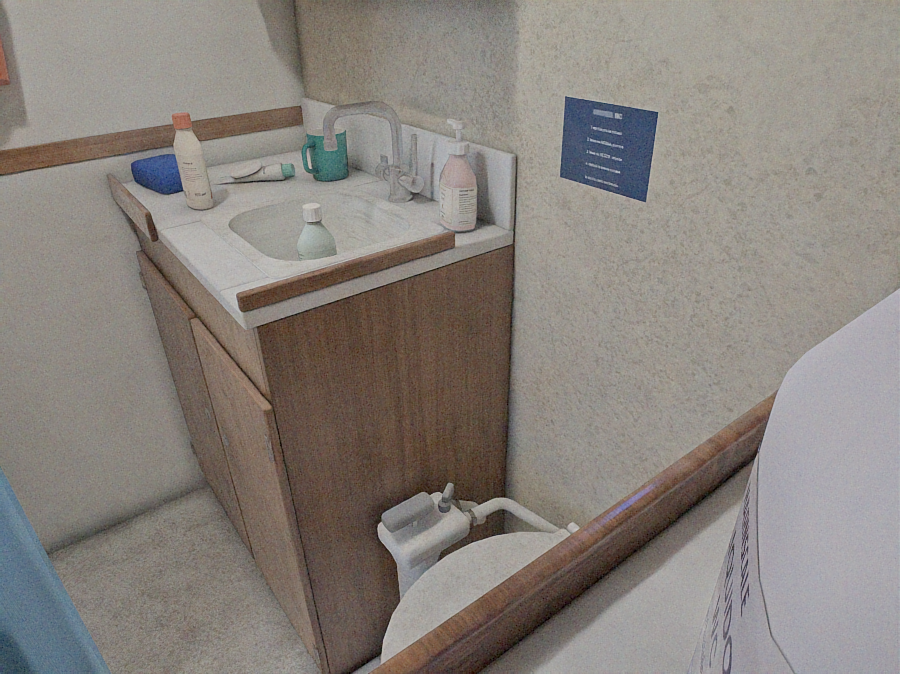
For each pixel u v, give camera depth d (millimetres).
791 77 586
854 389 104
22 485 1399
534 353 1054
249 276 853
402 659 232
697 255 735
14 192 1171
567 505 1119
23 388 1320
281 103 1419
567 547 277
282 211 1138
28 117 1138
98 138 1219
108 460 1505
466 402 1086
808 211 614
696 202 713
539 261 968
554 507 1155
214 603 1380
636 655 262
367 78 1200
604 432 973
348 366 892
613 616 279
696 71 661
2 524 164
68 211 1241
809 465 105
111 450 1500
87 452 1464
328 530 1003
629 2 698
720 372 762
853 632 86
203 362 1078
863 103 544
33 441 1377
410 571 1029
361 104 1010
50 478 1433
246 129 1391
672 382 829
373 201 1123
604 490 1019
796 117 594
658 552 310
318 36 1302
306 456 911
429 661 233
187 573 1453
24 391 1324
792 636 99
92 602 1384
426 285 922
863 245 582
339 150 1222
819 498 99
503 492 1275
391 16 1072
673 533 320
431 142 1073
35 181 1185
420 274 907
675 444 860
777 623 103
